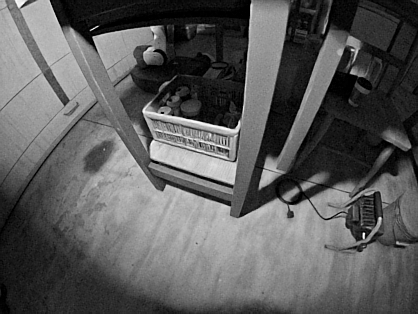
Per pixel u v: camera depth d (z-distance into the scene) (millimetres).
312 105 227
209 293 576
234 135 516
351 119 487
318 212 735
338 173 857
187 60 1359
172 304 548
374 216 472
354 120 482
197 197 828
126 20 276
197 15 218
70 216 767
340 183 820
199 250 683
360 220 502
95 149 1045
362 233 499
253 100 252
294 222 727
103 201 824
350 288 509
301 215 743
